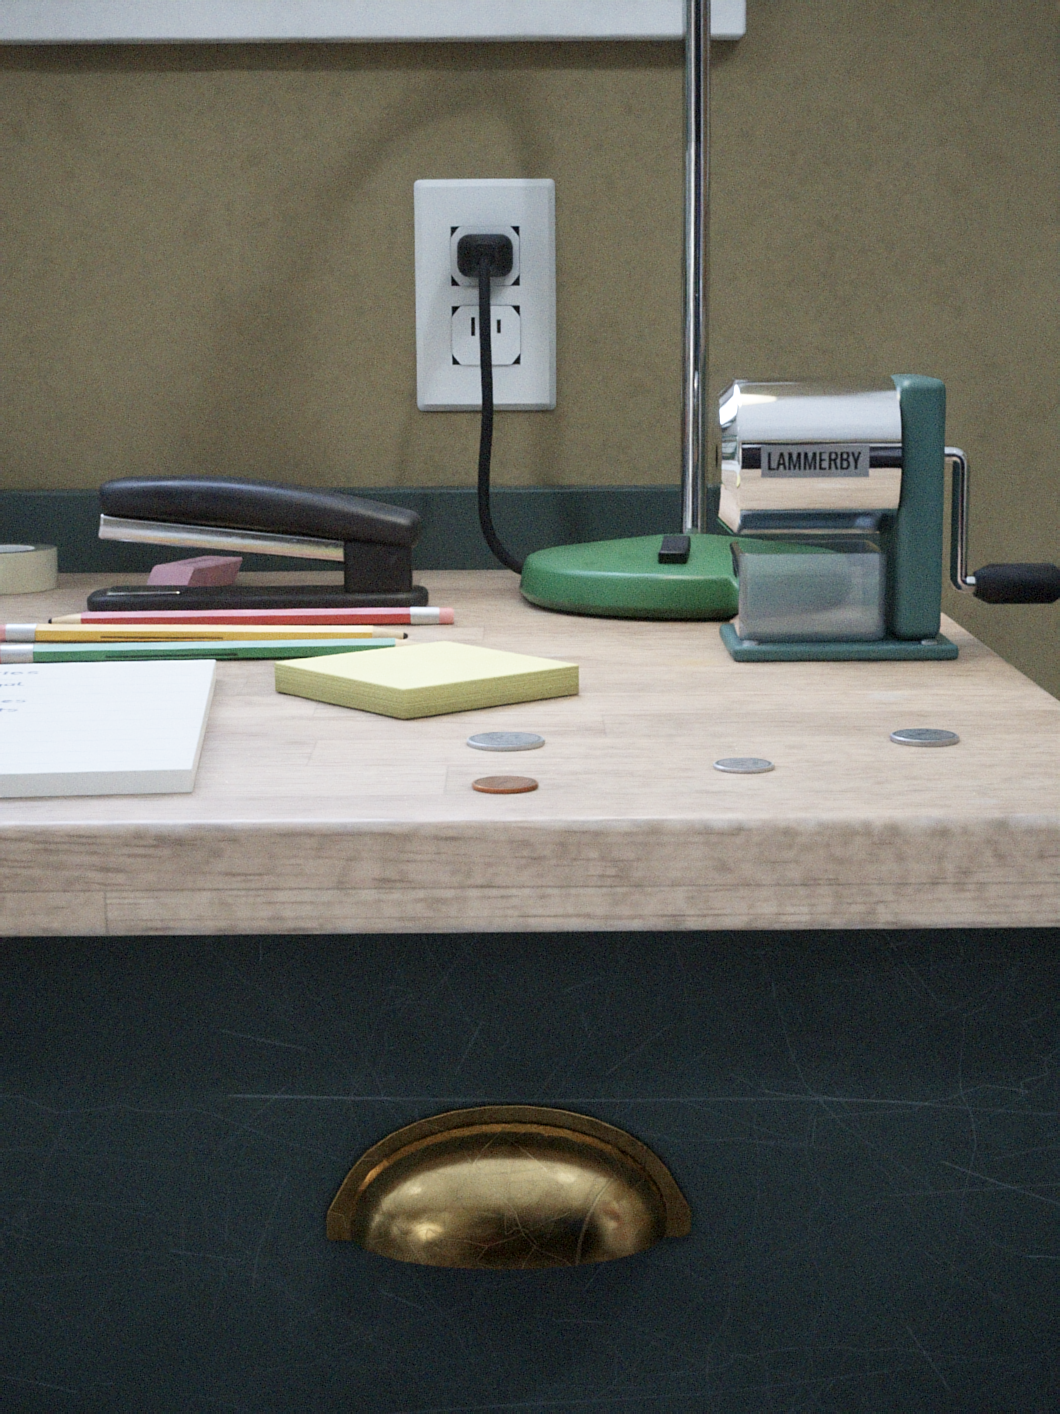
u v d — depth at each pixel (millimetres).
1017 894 643
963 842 640
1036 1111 679
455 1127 677
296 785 684
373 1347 691
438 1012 673
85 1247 685
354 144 1189
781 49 1182
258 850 639
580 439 1215
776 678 863
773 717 786
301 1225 684
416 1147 674
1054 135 1190
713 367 1209
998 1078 678
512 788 671
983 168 1193
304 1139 679
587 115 1187
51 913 642
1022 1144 681
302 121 1187
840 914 644
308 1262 686
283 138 1188
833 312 1205
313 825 639
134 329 1204
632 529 1201
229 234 1196
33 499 1197
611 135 1189
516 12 1163
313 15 1162
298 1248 685
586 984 672
